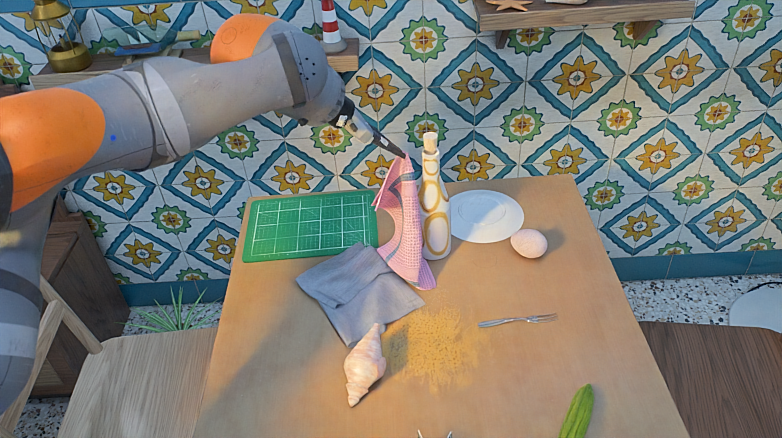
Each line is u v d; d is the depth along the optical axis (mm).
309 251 1365
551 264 1293
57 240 1915
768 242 2134
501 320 1177
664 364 1433
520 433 1004
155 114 792
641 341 1129
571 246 1331
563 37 1654
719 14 1620
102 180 1934
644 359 1098
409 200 1198
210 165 1903
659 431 992
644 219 2061
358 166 1912
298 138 1847
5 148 663
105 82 777
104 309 2093
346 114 1030
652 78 1734
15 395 694
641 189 1982
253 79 842
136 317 2264
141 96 785
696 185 1974
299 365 1135
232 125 867
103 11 1595
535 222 1397
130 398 1453
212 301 2288
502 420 1024
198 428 1048
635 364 1092
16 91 1685
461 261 1316
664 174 1945
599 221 2066
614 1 1516
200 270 2187
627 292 2208
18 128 674
